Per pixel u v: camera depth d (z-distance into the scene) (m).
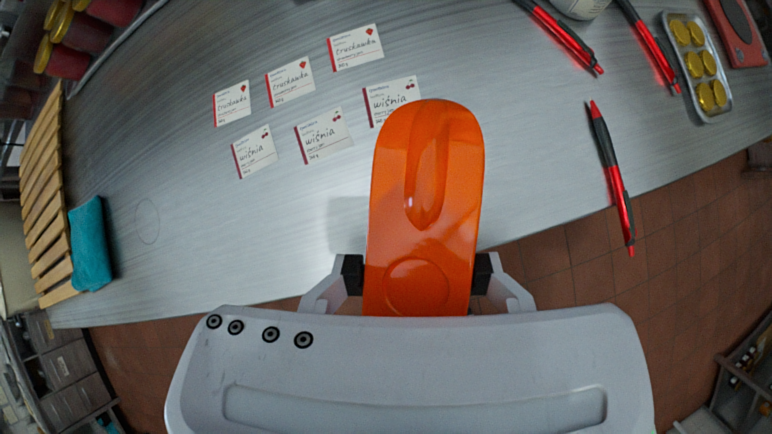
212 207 0.273
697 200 0.895
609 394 0.076
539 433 0.074
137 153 0.290
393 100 0.239
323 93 0.248
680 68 0.186
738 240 0.831
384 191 0.150
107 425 1.376
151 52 0.281
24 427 0.661
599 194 0.216
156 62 0.280
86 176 0.317
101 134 0.305
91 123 0.311
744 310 0.813
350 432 0.083
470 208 0.139
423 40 0.231
